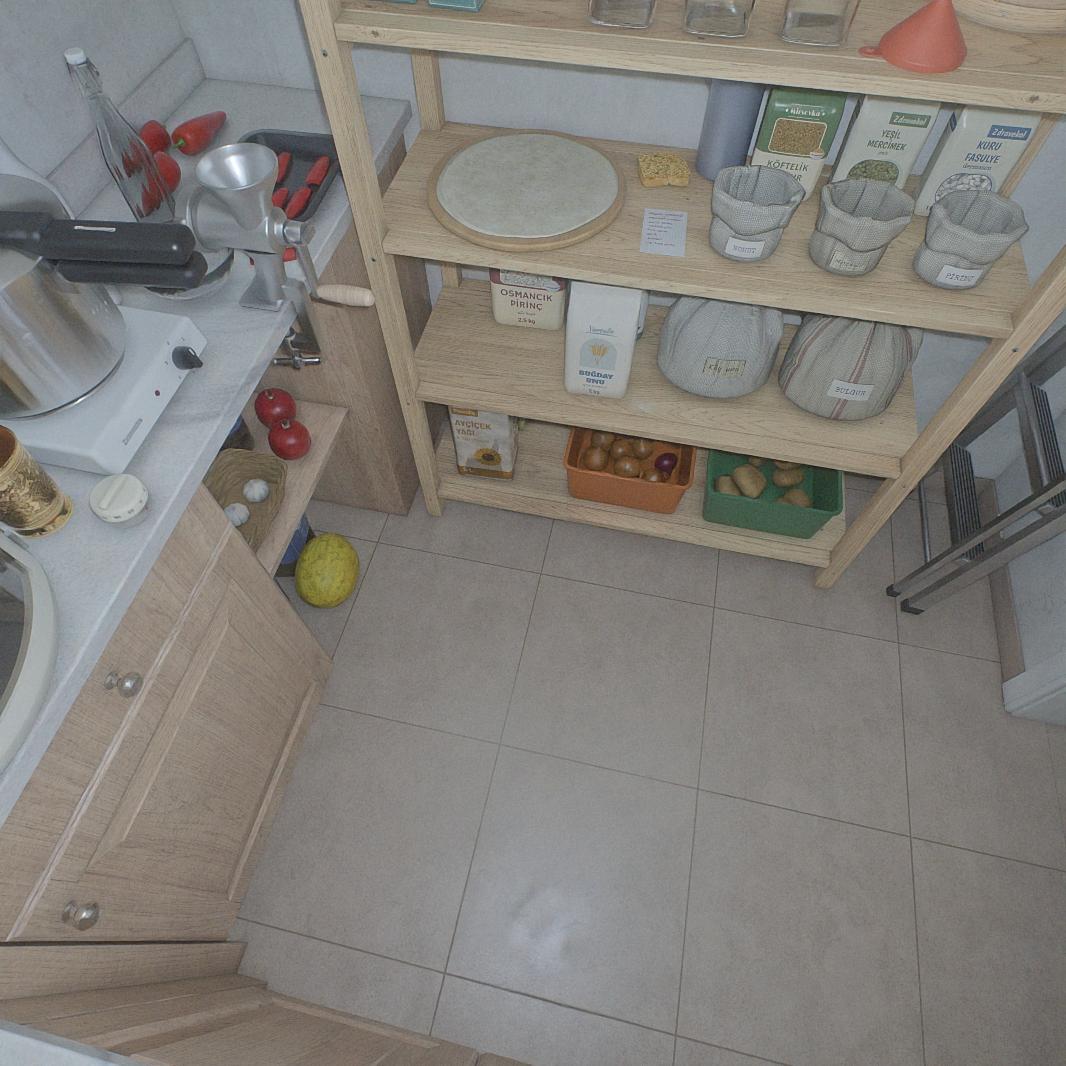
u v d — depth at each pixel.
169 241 0.686
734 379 1.380
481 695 1.629
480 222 1.148
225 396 0.929
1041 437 1.422
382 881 1.424
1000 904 1.394
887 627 1.712
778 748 1.560
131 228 0.697
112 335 0.837
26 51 1.014
